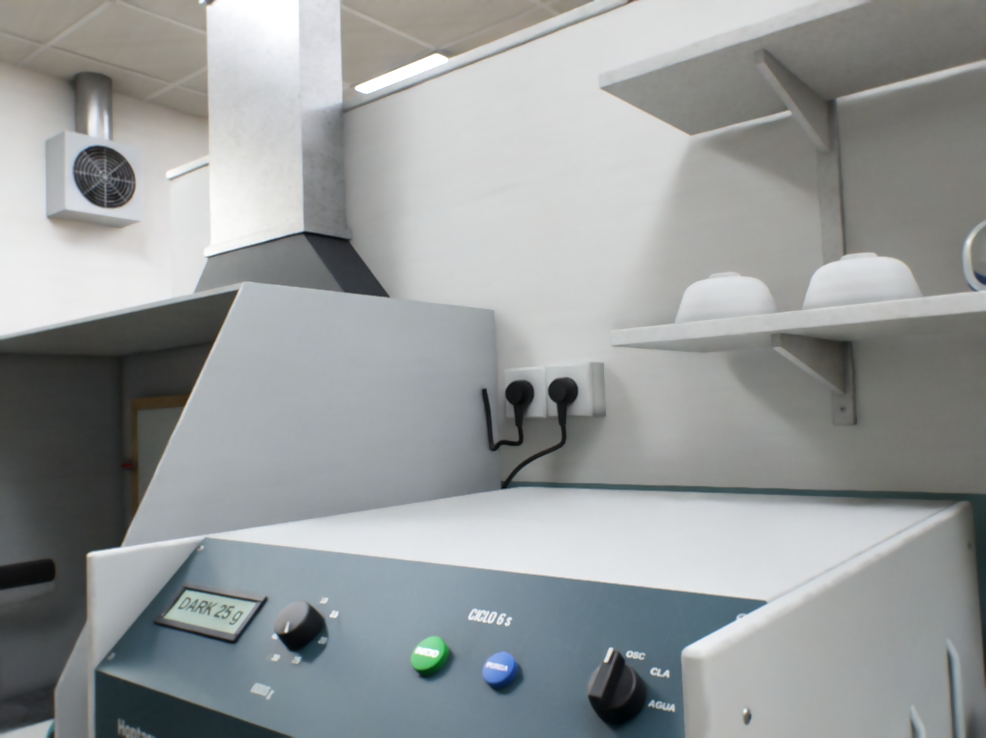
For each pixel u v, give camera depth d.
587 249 1.273
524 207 1.350
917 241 0.983
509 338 1.364
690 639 0.475
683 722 0.438
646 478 1.201
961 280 0.953
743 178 1.119
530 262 1.340
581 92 1.286
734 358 1.122
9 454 1.698
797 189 1.073
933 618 0.709
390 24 3.563
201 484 0.938
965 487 0.946
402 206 1.527
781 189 1.086
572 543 0.699
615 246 1.242
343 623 0.627
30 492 1.724
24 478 1.717
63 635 1.756
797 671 0.461
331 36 1.595
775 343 0.863
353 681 0.575
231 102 1.666
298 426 1.047
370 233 1.580
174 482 0.913
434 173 1.478
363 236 1.592
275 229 1.551
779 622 0.446
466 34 3.684
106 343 1.593
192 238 1.967
